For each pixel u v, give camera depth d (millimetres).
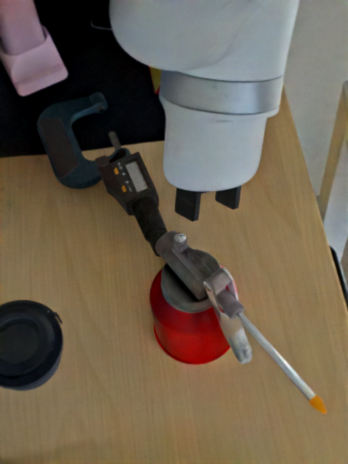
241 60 440
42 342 600
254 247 669
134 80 771
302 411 595
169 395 608
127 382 616
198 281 530
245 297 646
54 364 596
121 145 732
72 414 605
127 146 732
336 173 873
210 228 681
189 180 481
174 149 477
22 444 596
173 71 458
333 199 923
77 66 785
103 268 668
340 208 943
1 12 708
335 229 989
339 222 974
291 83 1279
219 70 442
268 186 700
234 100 450
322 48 1214
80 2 830
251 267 660
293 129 730
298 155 714
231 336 541
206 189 487
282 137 726
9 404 613
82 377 620
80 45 799
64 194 709
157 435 593
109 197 704
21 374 588
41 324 607
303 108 1343
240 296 647
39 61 769
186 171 479
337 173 873
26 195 711
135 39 410
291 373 485
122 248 677
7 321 614
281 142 723
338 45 1214
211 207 692
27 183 718
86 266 670
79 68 783
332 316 633
